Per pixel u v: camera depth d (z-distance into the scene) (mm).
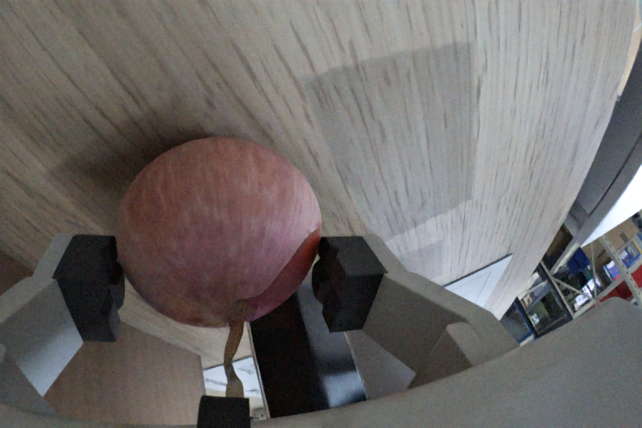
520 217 165
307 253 68
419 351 63
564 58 81
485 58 77
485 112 93
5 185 56
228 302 58
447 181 117
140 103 60
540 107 98
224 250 53
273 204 58
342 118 82
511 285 284
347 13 59
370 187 106
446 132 96
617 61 86
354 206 112
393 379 112
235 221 53
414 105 84
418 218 130
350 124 84
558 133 114
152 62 54
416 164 104
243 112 71
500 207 147
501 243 185
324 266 74
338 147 89
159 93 60
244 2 51
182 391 147
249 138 78
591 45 78
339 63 69
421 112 87
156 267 51
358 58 69
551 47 77
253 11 53
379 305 68
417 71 76
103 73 51
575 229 299
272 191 58
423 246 152
